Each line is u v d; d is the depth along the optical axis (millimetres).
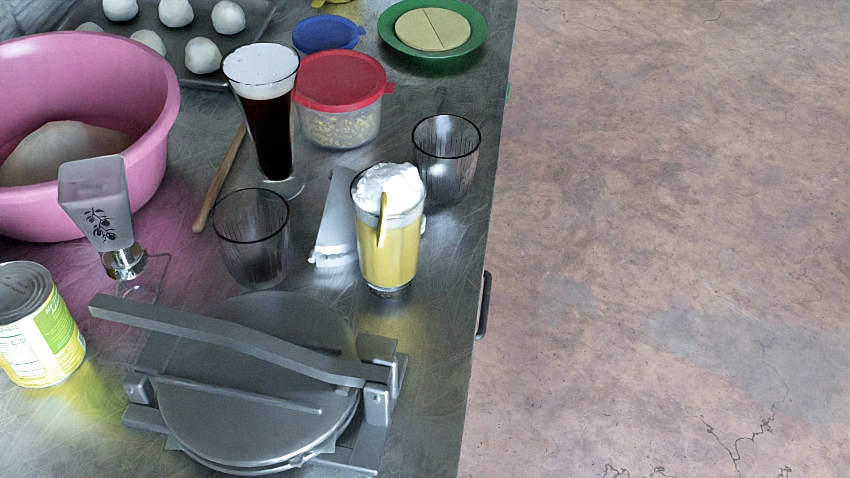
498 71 1104
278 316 743
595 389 1729
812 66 2635
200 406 674
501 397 1707
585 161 2264
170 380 684
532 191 2169
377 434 692
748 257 2019
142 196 876
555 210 2119
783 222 2112
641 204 2145
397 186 712
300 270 837
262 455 645
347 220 846
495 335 1823
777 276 1975
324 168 952
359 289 821
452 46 1120
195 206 901
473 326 792
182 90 1054
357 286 824
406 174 727
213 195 899
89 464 677
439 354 767
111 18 1149
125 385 686
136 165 825
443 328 789
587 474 1588
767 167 2268
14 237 844
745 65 2628
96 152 884
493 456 1609
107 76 964
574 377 1749
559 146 2307
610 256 2007
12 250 846
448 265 848
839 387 1749
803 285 1956
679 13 2853
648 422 1675
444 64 1113
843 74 2607
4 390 726
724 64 2629
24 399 720
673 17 2832
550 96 2479
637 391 1728
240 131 977
